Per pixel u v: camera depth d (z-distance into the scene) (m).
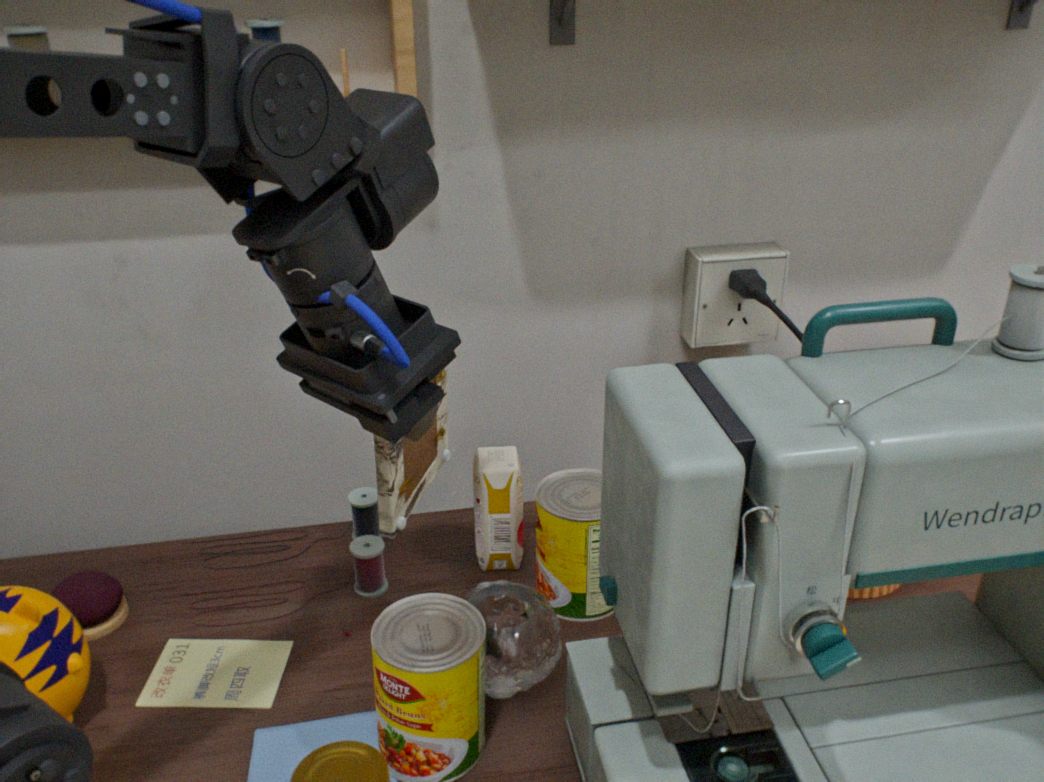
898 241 0.901
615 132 0.803
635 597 0.500
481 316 0.859
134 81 0.407
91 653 0.753
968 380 0.504
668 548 0.452
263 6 0.710
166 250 0.781
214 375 0.839
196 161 0.444
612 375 0.516
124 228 0.766
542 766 0.654
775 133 0.829
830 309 0.521
